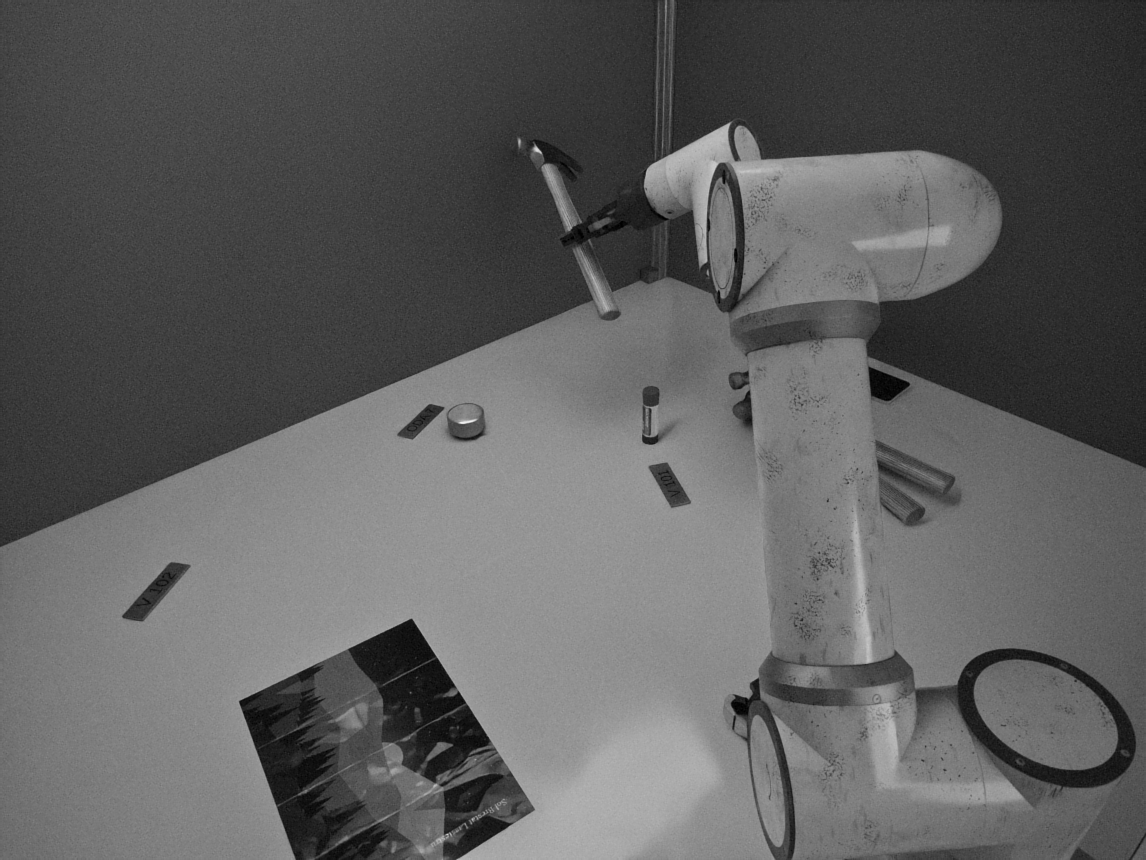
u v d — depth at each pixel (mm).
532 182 1443
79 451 1128
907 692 576
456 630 956
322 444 1286
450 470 1215
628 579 1013
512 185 1418
